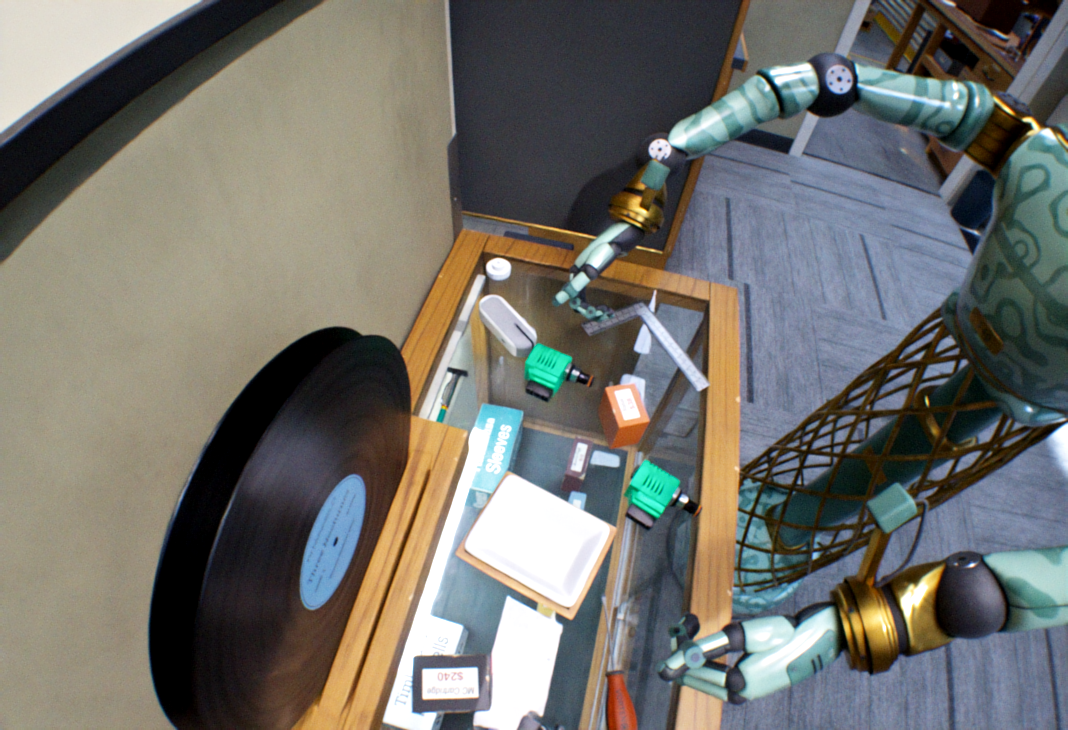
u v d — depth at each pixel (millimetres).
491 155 689
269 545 236
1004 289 429
